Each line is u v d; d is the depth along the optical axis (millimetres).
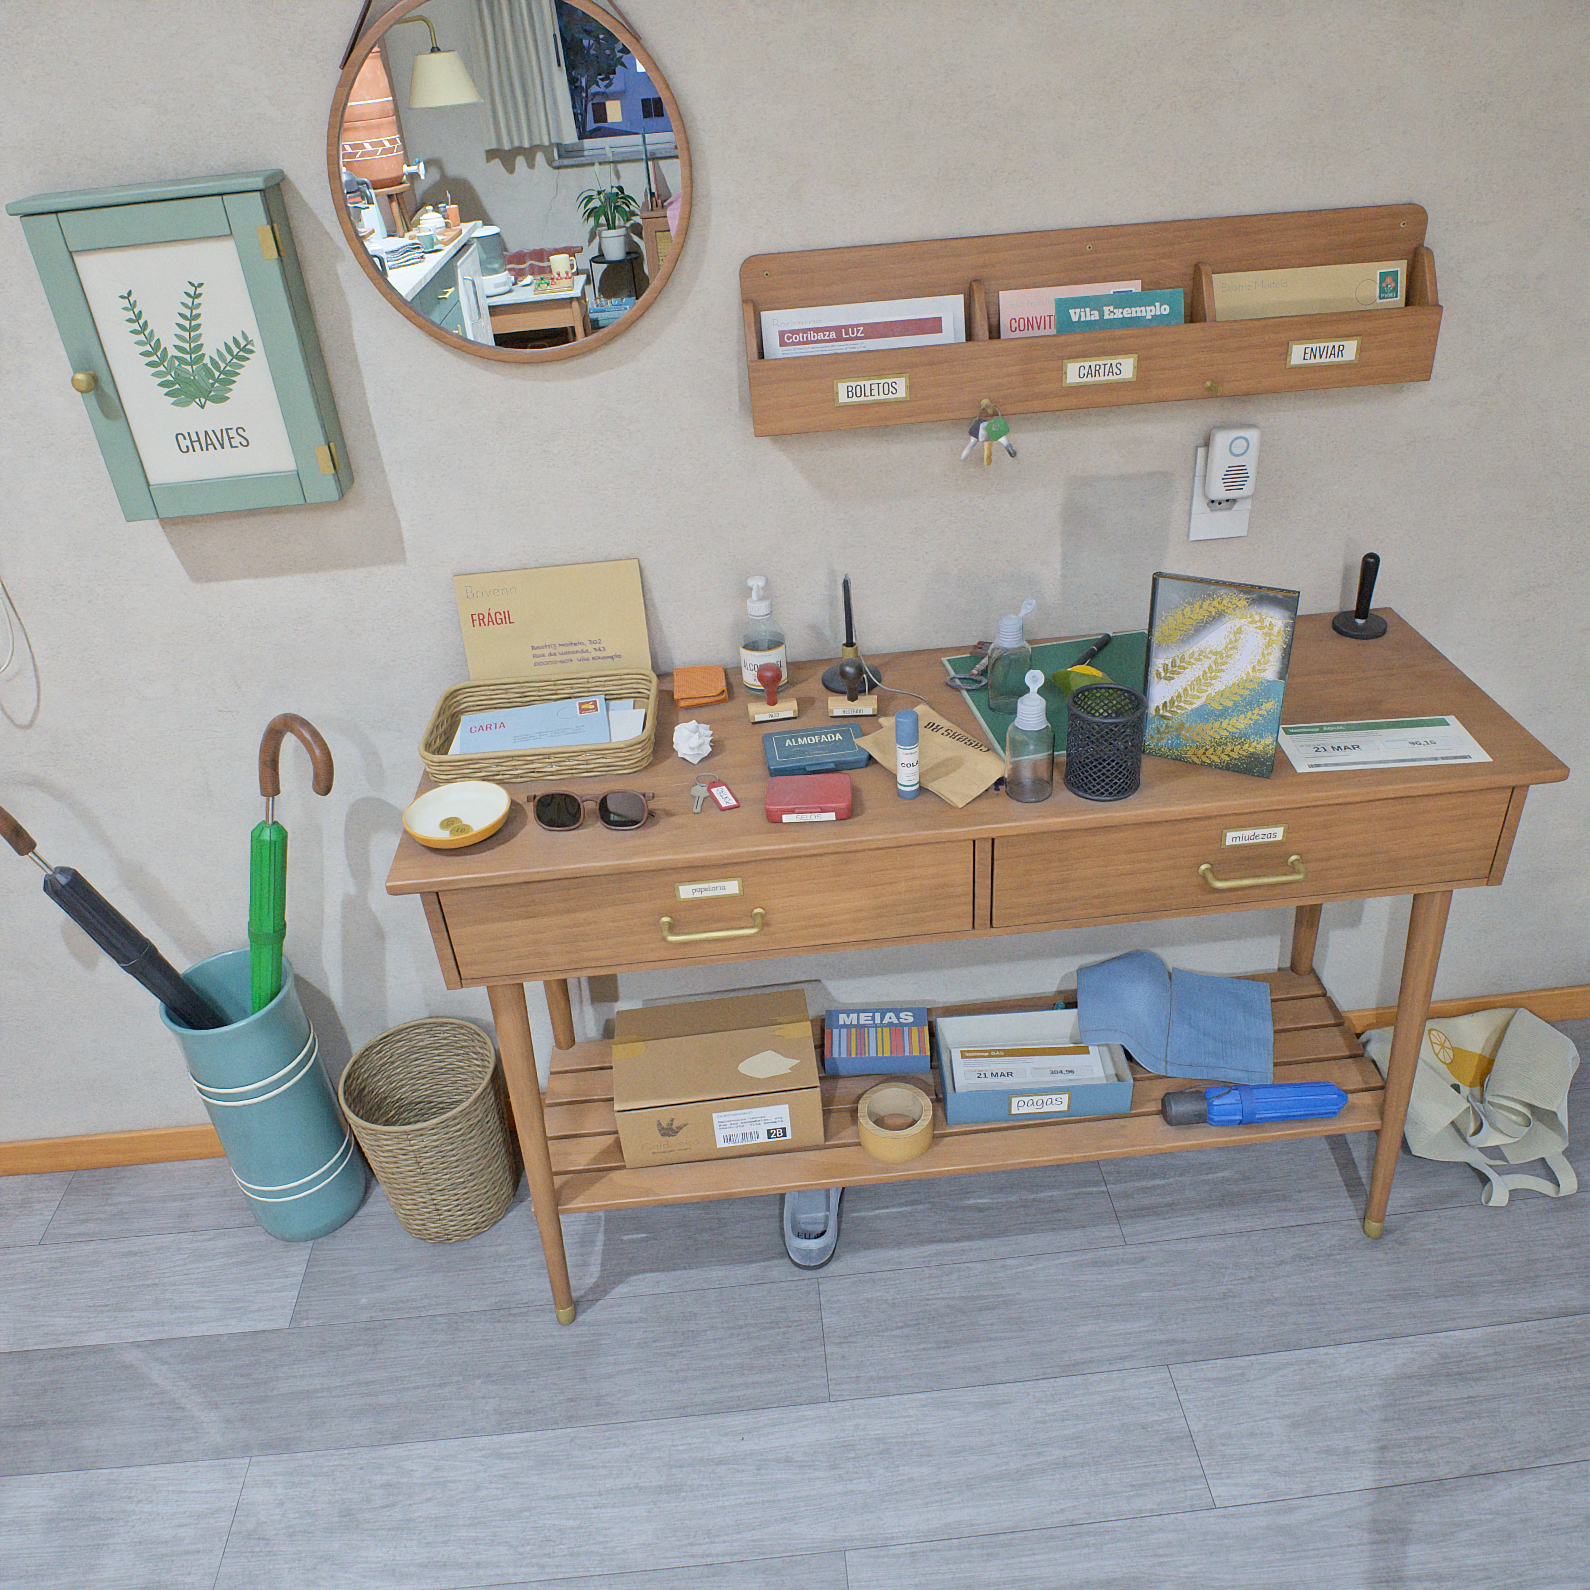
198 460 1405
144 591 1550
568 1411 1647
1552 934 2012
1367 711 1449
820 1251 1784
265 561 1541
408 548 1545
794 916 1383
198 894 1796
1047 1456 1551
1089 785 1326
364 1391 1690
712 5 1262
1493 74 1339
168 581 1546
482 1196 1867
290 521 1517
